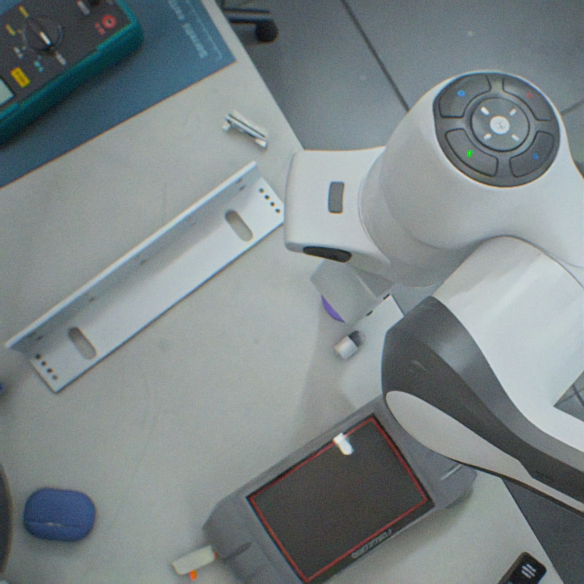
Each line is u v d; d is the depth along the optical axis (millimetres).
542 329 596
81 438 987
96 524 985
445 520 1024
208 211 993
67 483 984
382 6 1956
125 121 1007
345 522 976
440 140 567
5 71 958
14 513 977
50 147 996
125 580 985
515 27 1984
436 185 581
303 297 1019
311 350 1017
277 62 1928
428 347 580
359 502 979
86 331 988
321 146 1929
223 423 1003
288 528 970
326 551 973
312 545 972
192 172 1012
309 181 691
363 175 694
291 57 1931
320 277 798
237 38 1025
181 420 999
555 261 609
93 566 983
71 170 999
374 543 978
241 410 1006
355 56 1945
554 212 589
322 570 971
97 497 986
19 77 957
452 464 990
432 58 1962
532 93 583
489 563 1027
